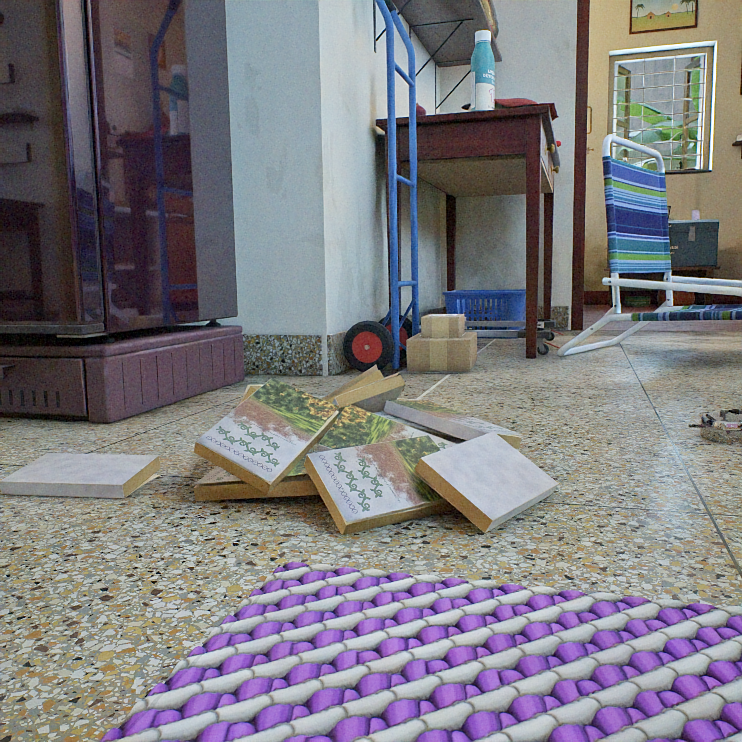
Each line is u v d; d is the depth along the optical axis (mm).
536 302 2298
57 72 1255
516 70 3365
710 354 2357
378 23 2425
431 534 765
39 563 705
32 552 733
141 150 1474
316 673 490
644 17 5721
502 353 2492
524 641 527
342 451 843
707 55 5757
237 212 2019
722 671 482
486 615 572
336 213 2049
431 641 528
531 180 2251
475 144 2296
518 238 3460
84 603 616
